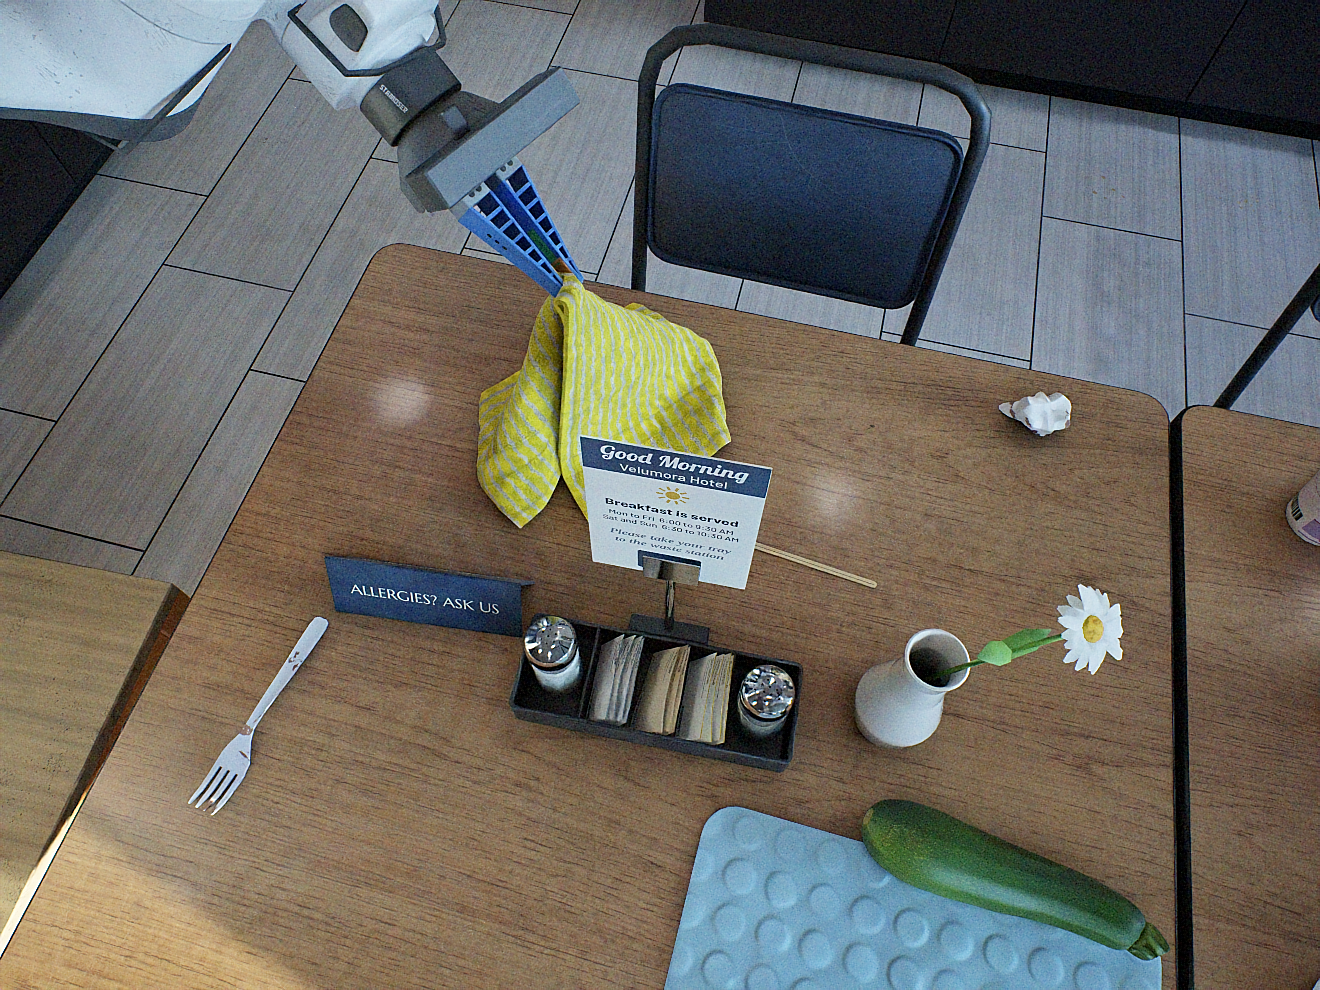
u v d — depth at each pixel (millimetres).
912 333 1079
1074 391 818
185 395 1709
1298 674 695
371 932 608
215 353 1755
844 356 835
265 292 1827
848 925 610
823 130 917
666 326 775
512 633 704
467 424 798
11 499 1603
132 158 2004
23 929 608
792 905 615
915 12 1932
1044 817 645
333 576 691
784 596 724
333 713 678
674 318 855
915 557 740
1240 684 692
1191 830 642
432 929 609
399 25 549
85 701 755
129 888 620
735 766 661
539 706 677
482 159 558
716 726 640
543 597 722
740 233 1033
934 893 596
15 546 1560
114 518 1586
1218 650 704
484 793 651
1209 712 681
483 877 625
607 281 1845
